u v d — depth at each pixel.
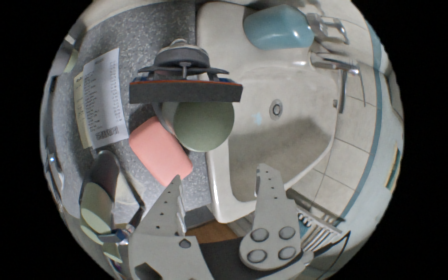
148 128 0.144
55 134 0.065
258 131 0.438
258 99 0.408
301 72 0.332
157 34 0.136
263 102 0.420
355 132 0.398
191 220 1.344
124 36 0.112
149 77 0.051
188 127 0.070
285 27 0.122
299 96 0.503
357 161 0.389
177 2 0.127
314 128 0.555
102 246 0.052
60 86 0.057
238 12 0.168
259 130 0.439
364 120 0.338
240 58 0.193
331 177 0.543
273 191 0.075
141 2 0.095
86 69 0.094
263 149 0.461
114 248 0.072
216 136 0.078
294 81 0.461
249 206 0.296
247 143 0.426
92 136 0.124
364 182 0.323
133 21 0.109
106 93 0.124
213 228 1.394
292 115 0.508
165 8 0.123
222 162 0.225
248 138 0.424
